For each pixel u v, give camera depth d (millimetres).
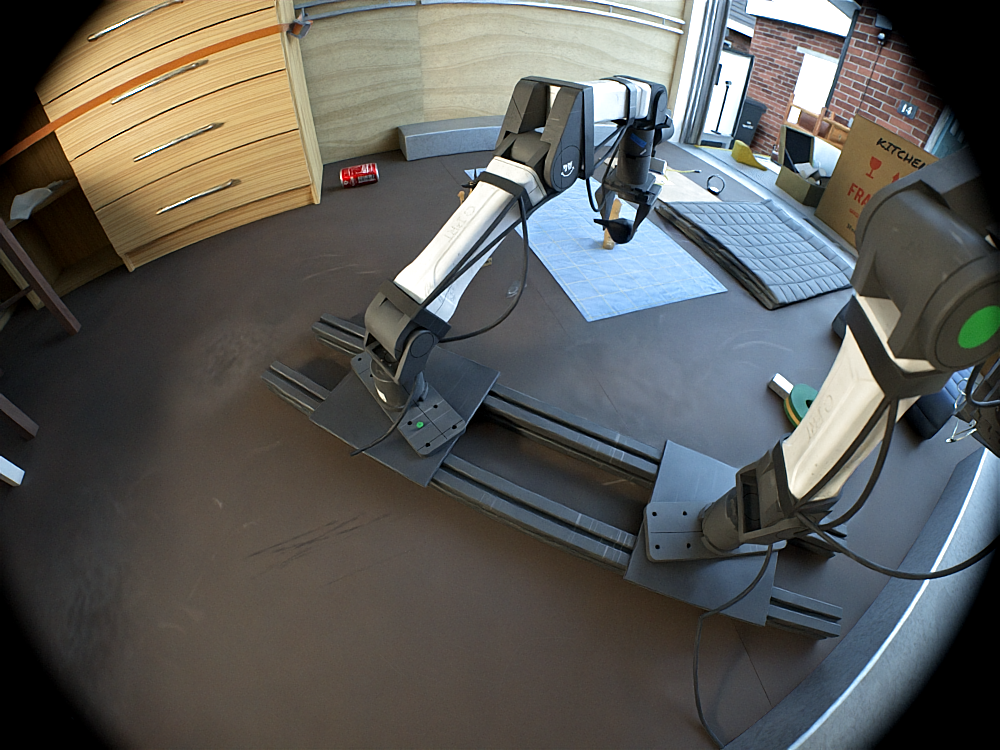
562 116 341
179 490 449
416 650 347
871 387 146
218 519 428
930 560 266
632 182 566
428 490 474
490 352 624
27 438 461
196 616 338
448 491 456
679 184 1150
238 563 393
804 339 662
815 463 211
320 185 1100
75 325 691
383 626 363
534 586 396
